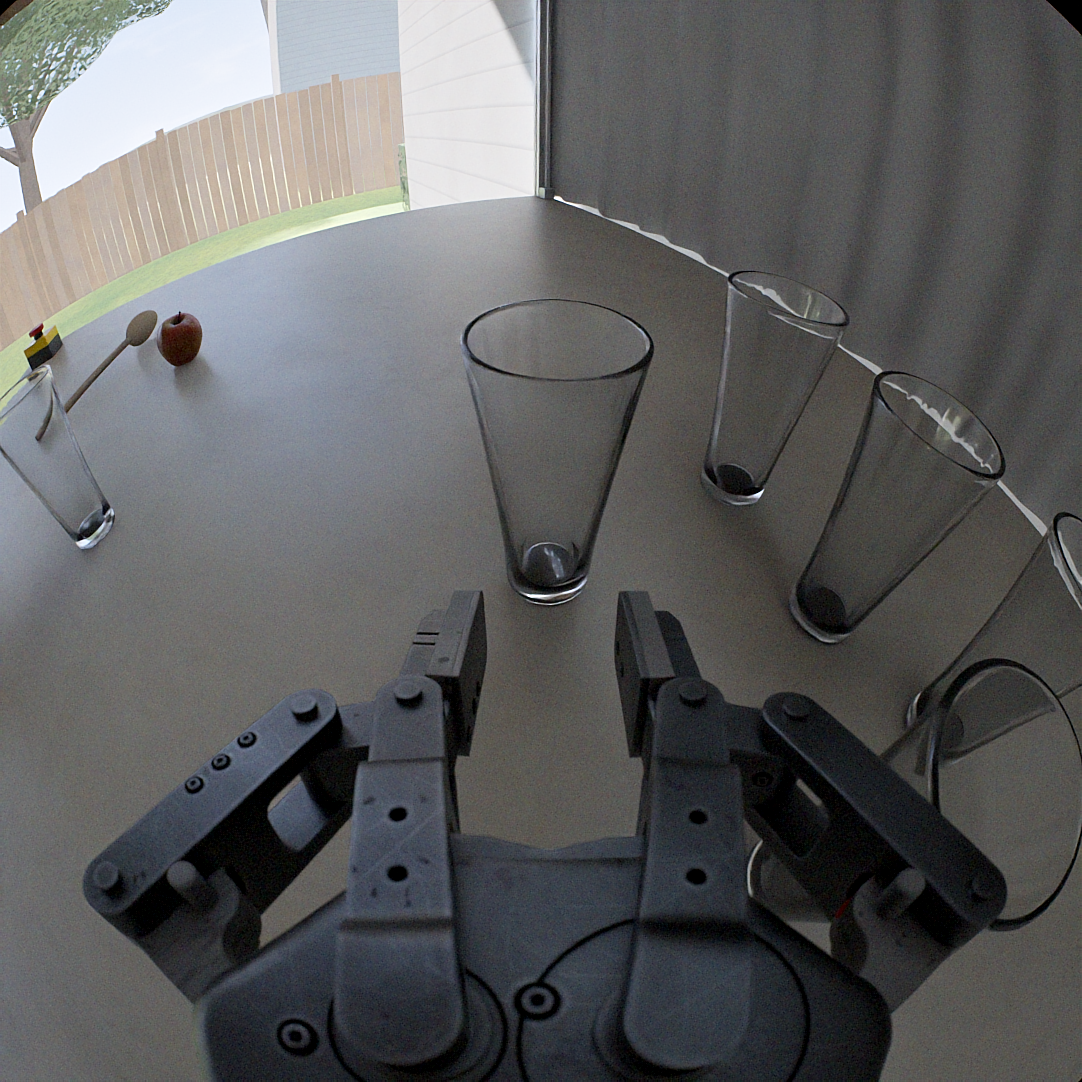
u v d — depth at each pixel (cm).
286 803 8.2
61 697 21.5
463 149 156.1
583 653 25.2
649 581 28.0
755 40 34.4
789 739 7.2
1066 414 25.5
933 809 5.2
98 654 23.8
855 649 24.8
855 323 46.9
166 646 24.6
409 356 44.4
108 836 16.8
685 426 37.4
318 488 32.9
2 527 31.5
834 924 5.1
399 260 65.1
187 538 30.1
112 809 17.9
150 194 387.3
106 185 335.8
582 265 61.8
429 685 8.8
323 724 7.7
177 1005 11.8
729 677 24.1
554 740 22.3
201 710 22.3
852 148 34.6
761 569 28.5
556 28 63.8
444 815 5.6
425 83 163.3
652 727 8.6
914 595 27.1
